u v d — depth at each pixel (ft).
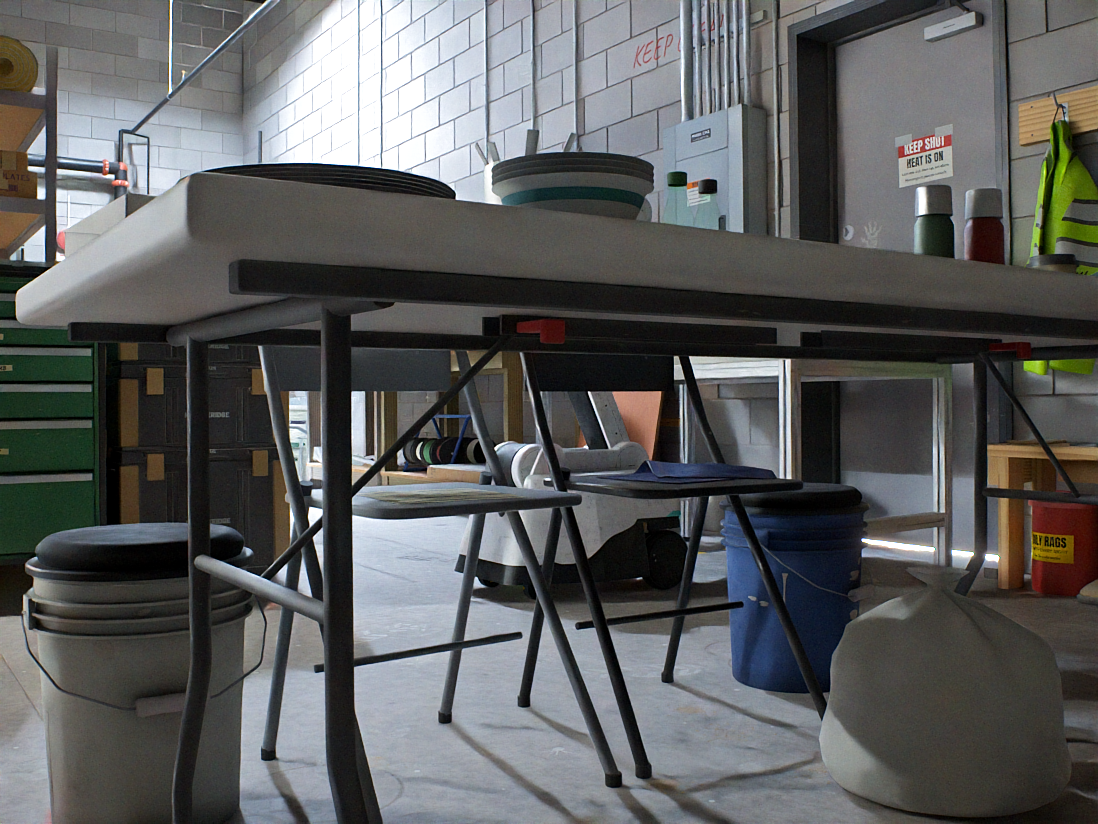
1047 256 6.359
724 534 7.432
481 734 6.281
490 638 5.837
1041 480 11.221
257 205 2.147
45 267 10.476
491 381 21.348
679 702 6.923
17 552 10.088
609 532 10.575
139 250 2.412
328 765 2.841
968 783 4.804
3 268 10.248
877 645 5.155
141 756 4.614
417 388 6.379
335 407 2.831
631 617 6.383
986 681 4.815
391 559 13.446
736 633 7.392
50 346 10.648
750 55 15.301
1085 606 9.901
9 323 9.993
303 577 12.063
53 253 11.749
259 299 3.237
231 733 4.957
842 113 14.805
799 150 14.526
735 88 15.237
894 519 11.058
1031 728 4.790
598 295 2.873
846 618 7.162
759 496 7.171
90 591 4.562
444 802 5.196
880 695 5.013
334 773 2.823
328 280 2.441
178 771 4.133
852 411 14.712
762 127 14.998
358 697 7.090
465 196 22.173
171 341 4.150
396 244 2.325
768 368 10.409
